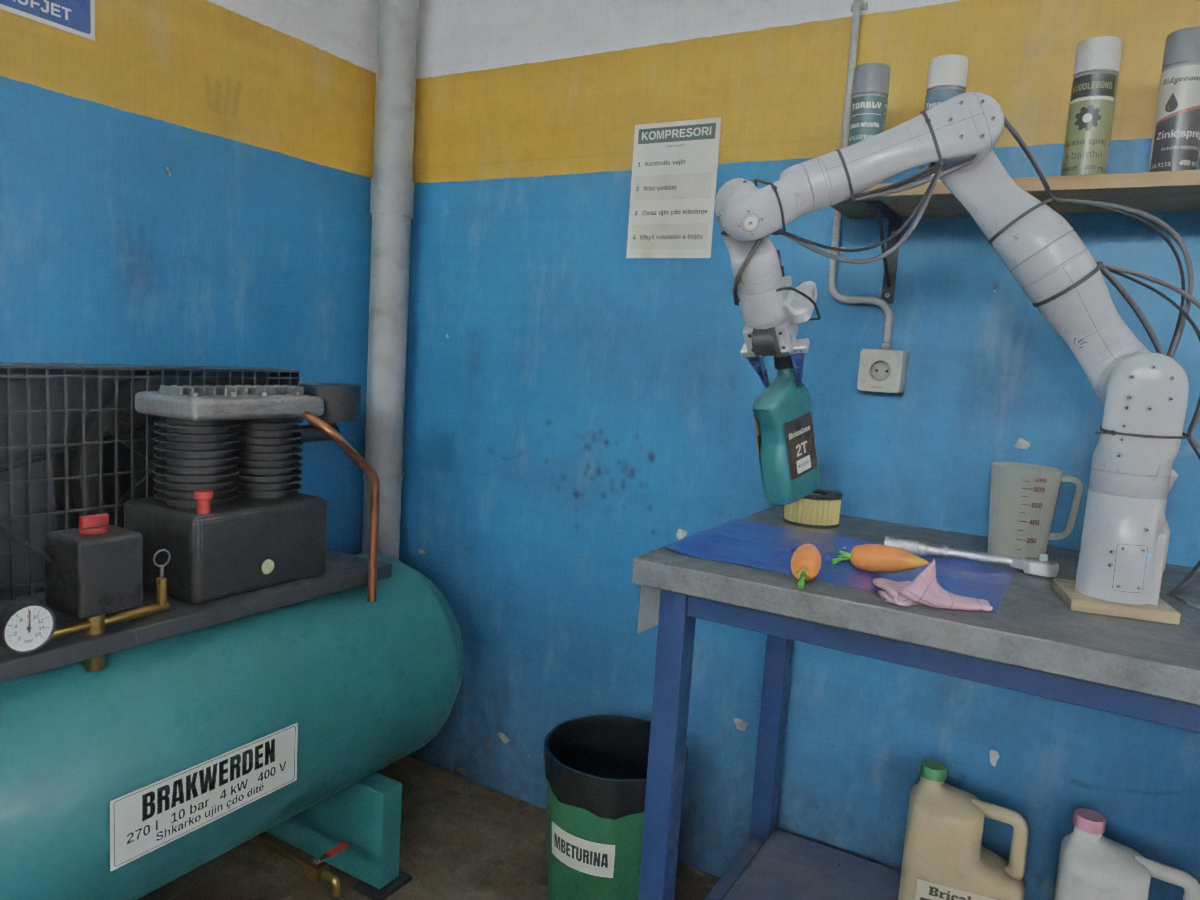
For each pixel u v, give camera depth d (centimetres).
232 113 189.4
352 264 223.9
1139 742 152.4
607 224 199.8
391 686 175.7
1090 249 150.9
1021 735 162.2
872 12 166.6
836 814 181.7
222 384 187.1
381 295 220.1
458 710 234.0
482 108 215.6
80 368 151.1
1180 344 145.2
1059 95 151.6
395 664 177.6
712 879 195.8
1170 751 150.1
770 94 178.0
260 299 201.1
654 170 192.4
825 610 113.5
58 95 158.6
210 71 183.8
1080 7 149.1
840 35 170.0
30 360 159.6
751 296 127.1
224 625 154.8
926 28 161.9
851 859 174.7
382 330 221.1
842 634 117.2
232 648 151.5
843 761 180.1
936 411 165.8
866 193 117.9
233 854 194.0
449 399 227.8
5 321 155.3
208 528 148.4
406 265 222.4
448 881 189.1
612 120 197.2
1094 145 133.6
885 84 150.4
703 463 191.6
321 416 176.7
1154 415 109.9
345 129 216.9
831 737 181.1
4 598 160.5
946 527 166.4
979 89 158.0
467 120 218.3
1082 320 116.0
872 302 168.4
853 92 152.4
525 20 207.3
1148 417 110.2
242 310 197.2
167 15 174.4
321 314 217.1
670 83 189.2
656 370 196.0
